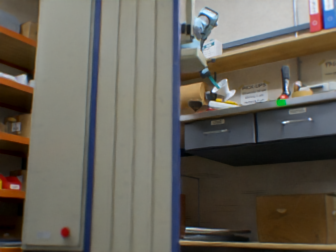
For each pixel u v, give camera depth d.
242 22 3.241
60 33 1.661
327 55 2.835
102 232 1.430
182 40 1.779
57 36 1.664
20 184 3.588
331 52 2.824
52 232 1.500
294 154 2.499
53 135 1.579
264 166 2.943
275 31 3.042
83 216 1.470
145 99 1.468
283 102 2.153
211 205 3.116
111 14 1.591
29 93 3.882
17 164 4.275
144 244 1.367
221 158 2.670
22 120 3.843
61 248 1.478
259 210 2.293
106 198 1.450
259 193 2.929
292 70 2.952
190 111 3.362
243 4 3.264
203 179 3.191
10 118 3.586
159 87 1.457
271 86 3.018
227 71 3.214
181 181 3.149
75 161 1.522
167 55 1.470
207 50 3.143
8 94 3.919
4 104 4.204
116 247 1.401
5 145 3.931
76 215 1.478
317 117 2.067
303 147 2.289
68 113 1.573
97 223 1.444
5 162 4.166
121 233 1.404
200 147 2.401
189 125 2.468
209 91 3.086
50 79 1.635
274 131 2.175
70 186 1.509
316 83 2.843
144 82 1.482
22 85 3.671
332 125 2.021
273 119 2.190
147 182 1.405
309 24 2.911
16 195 3.504
